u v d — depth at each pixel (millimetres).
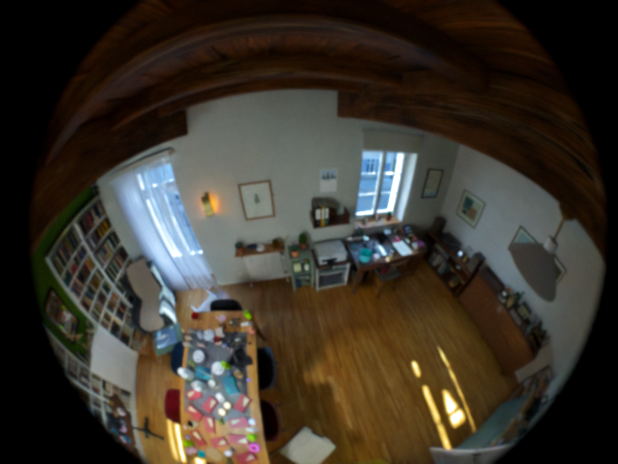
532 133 213
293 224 2731
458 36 179
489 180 2074
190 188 1982
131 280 1849
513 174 1554
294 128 1935
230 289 3040
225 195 2192
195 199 2088
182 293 2813
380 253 2787
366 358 2097
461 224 2895
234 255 2792
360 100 1332
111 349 915
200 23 125
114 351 960
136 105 465
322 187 2484
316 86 1206
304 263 2841
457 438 630
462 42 199
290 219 2667
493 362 1454
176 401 899
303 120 1900
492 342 1607
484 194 2242
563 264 671
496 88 276
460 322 2313
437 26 183
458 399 1217
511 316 1376
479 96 374
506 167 1659
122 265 1862
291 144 2044
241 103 1595
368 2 157
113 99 270
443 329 2286
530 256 328
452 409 1118
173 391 943
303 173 2305
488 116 378
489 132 404
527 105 180
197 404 909
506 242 1869
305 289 3133
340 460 840
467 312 2440
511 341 1223
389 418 1302
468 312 2292
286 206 2527
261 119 1773
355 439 1108
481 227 2407
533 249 328
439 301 2756
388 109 1009
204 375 1199
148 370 1369
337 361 2087
